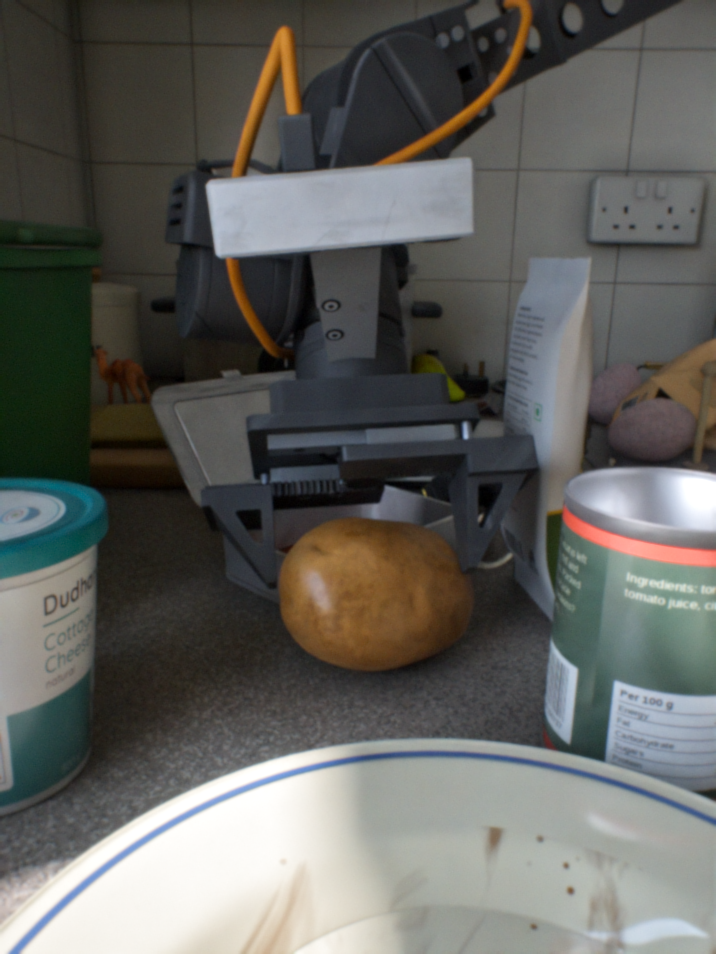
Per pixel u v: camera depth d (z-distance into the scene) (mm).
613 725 267
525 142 1086
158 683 351
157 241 1135
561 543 284
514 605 436
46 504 282
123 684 350
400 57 340
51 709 266
